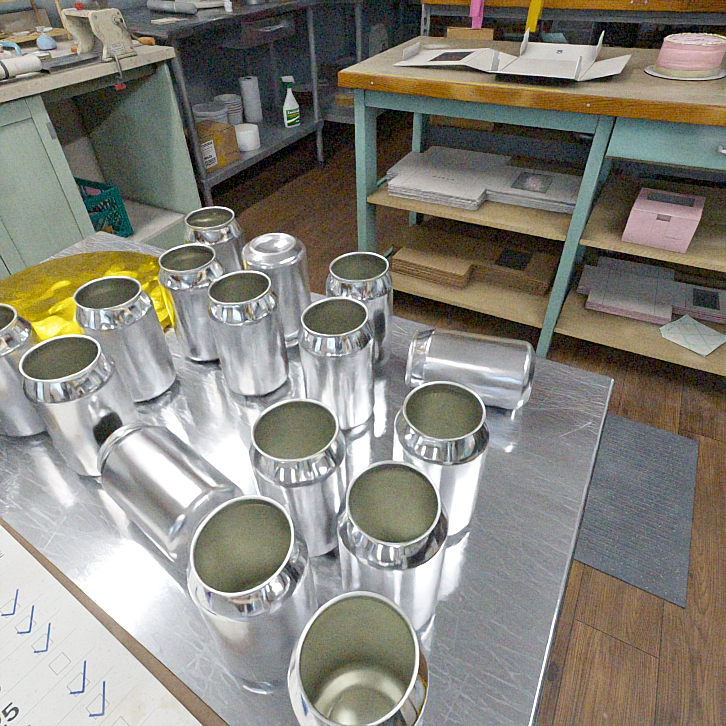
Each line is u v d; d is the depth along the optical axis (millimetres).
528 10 1827
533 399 509
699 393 1773
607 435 1634
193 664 335
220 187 3218
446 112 1549
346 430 483
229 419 497
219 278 476
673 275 1983
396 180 1857
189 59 2946
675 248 1504
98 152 2553
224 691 323
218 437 480
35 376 415
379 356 527
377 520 363
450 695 319
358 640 304
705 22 1638
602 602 1248
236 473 448
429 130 2235
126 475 376
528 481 436
